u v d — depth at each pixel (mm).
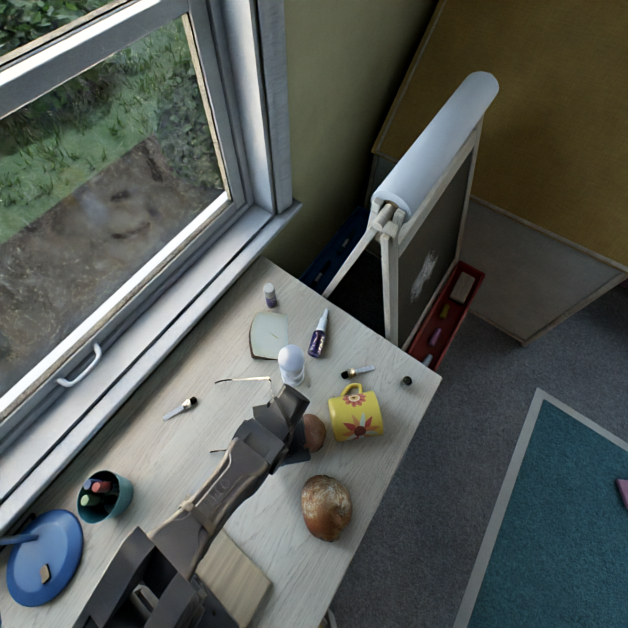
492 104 1216
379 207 700
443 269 1279
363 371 918
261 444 586
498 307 1579
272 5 674
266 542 743
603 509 1303
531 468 1377
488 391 1538
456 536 1278
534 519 1293
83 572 729
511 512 1306
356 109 1253
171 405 898
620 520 1284
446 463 1400
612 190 1094
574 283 1257
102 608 393
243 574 705
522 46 1158
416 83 1327
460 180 1040
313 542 740
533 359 1604
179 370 946
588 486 1341
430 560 1246
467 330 1690
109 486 727
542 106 1149
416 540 1276
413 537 1281
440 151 743
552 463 1383
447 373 1586
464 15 1226
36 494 752
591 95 1089
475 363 1605
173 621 374
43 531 749
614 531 1268
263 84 784
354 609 1186
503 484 1355
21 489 753
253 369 940
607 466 1373
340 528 720
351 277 1871
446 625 1159
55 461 778
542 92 1146
